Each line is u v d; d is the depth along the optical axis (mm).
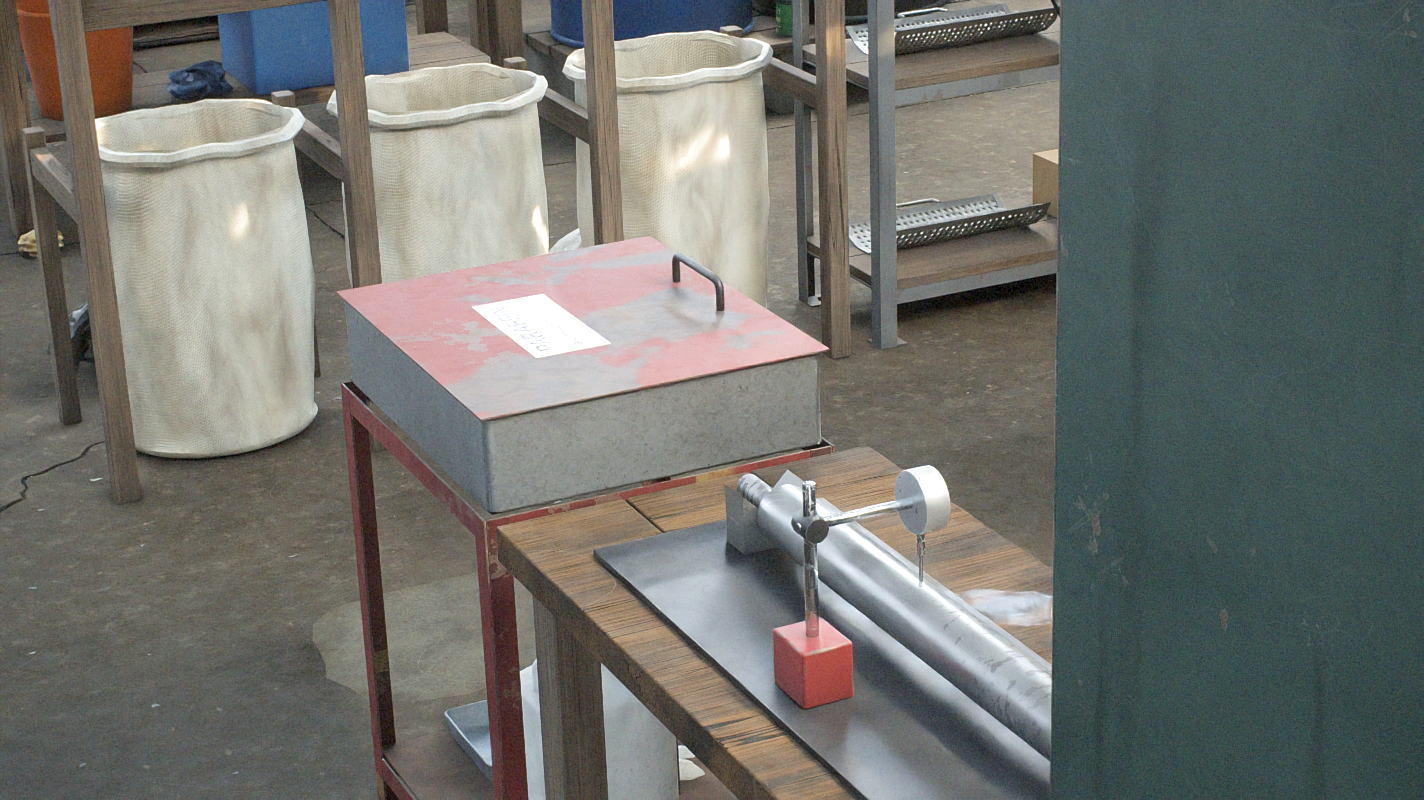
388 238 4954
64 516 4683
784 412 2929
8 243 6209
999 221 5477
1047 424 4927
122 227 4735
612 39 4859
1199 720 1585
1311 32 1366
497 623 2848
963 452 4814
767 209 5314
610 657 2498
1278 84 1399
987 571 2595
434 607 4280
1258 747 1533
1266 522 1484
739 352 2922
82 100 4467
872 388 5132
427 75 5153
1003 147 6674
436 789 3277
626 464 2862
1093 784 1714
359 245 4769
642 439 2860
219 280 4770
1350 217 1365
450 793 3267
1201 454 1530
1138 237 1547
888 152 5193
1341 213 1371
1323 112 1369
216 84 6540
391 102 5139
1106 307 1593
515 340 2983
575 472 2837
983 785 2189
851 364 5259
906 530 2693
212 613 4291
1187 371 1527
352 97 4675
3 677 4102
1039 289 5644
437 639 4171
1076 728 1721
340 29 4626
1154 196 1524
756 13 7275
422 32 7123
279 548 4522
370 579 3306
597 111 4891
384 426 3072
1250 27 1412
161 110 4951
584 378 2863
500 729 2892
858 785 2196
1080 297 1618
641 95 5064
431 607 4281
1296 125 1391
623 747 3053
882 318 5309
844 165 5159
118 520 4658
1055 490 1688
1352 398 1392
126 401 4669
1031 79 5292
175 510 4691
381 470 4831
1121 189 1554
